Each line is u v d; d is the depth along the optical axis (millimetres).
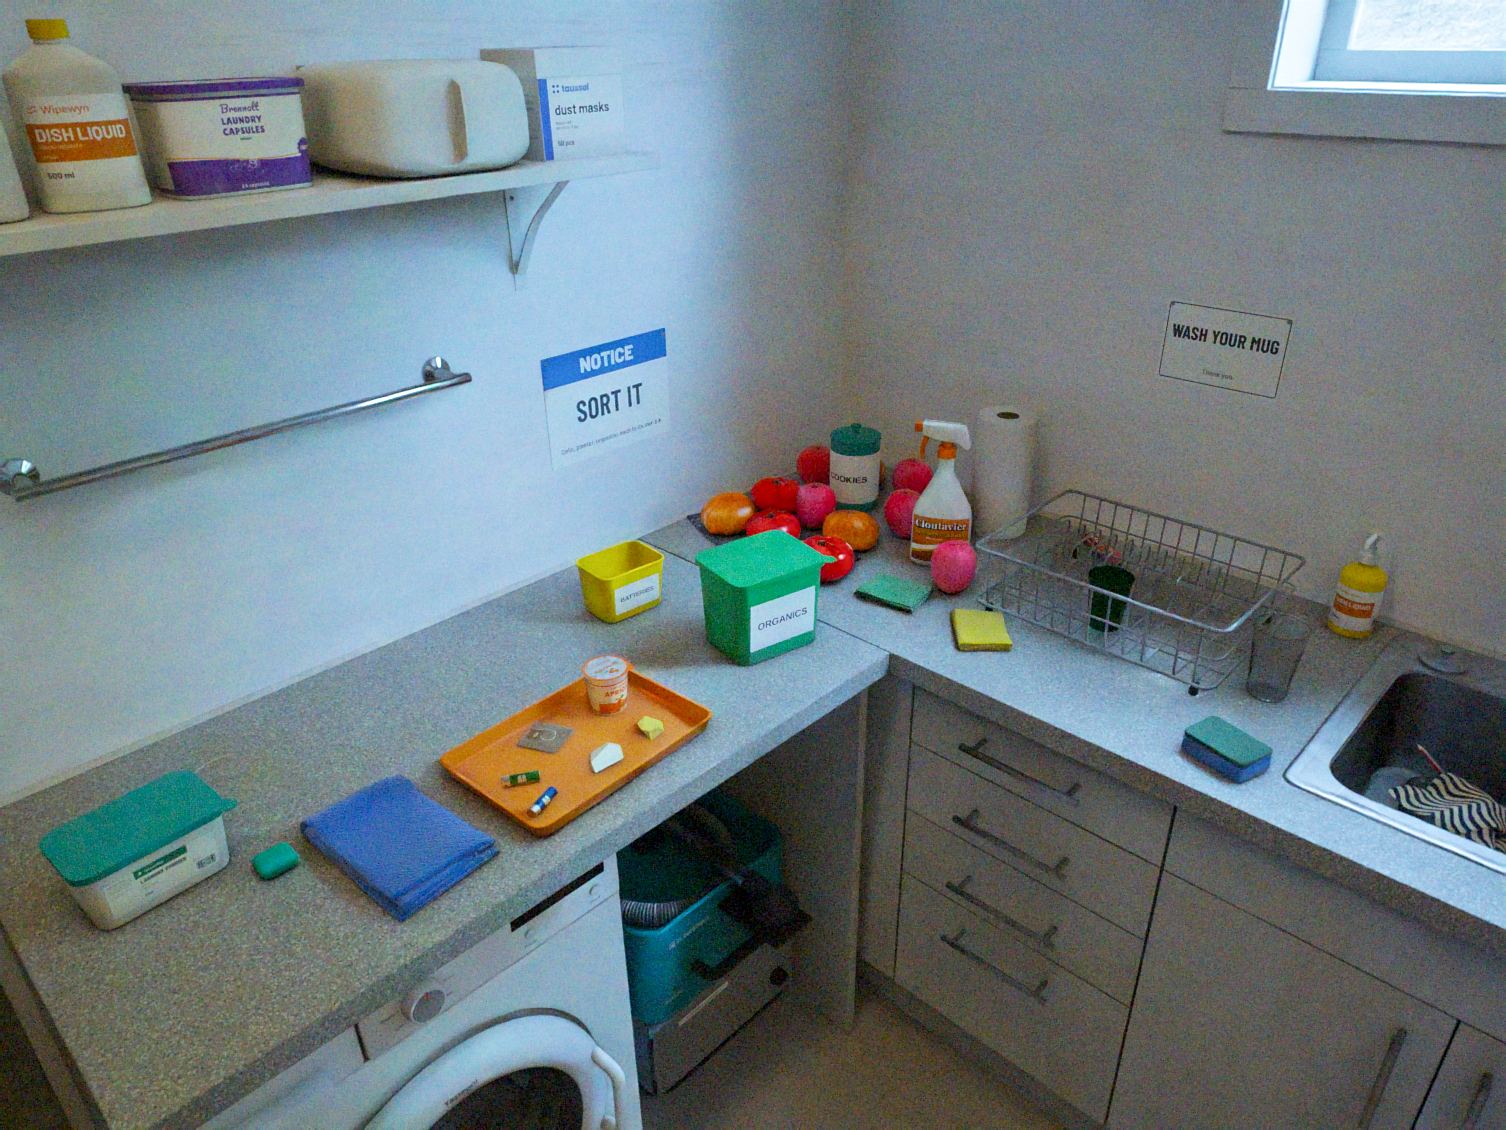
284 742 1474
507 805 1344
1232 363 1750
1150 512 1814
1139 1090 1666
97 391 1301
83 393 1290
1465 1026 1252
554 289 1738
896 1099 1968
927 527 1877
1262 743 1385
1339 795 1335
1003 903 1736
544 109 1425
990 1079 2002
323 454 1539
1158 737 1452
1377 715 1542
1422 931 1249
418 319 1580
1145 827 1480
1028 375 2030
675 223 1879
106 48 1198
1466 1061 1266
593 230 1757
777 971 2023
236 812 1343
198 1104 991
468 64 1293
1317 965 1364
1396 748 1634
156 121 1134
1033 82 1824
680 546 2006
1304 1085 1443
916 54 1962
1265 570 1835
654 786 1376
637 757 1427
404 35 1433
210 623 1496
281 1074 1134
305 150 1243
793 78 1974
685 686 1582
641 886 1916
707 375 2057
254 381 1434
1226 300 1724
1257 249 1664
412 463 1649
